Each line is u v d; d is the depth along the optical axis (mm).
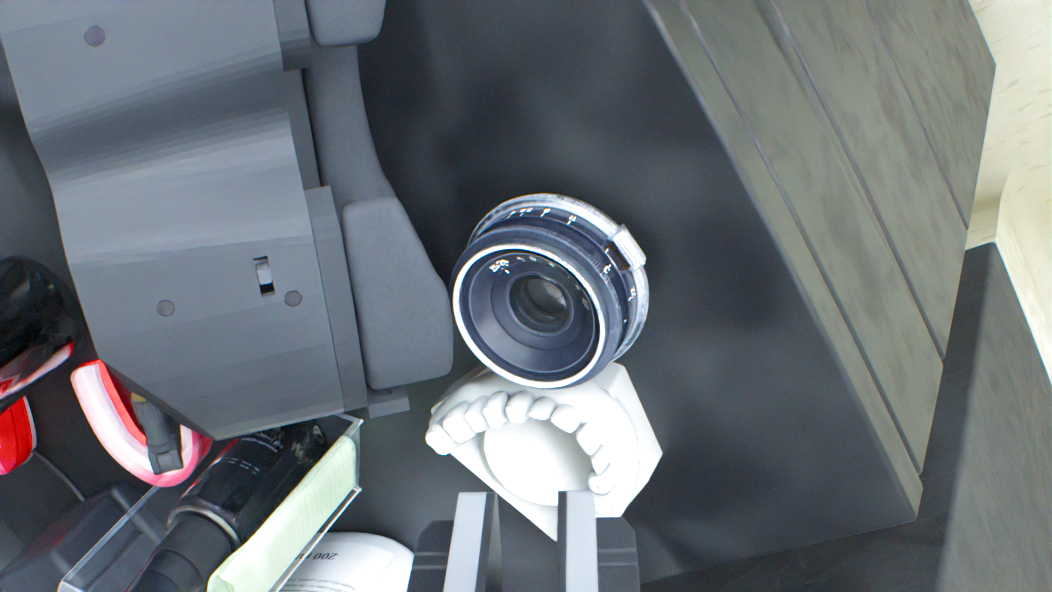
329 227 264
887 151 409
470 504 194
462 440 336
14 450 455
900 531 520
